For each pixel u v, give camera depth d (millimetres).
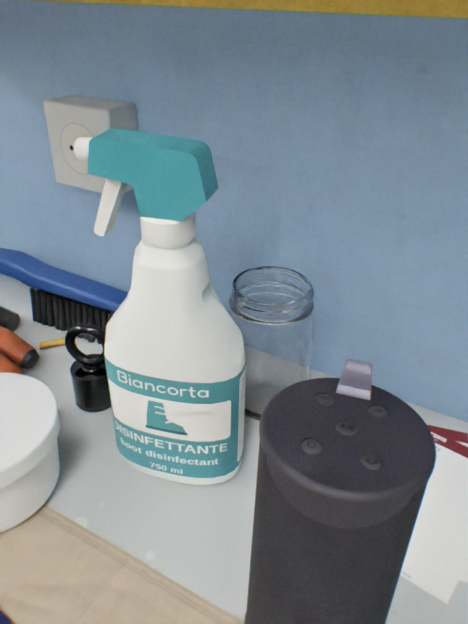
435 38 371
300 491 221
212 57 460
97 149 314
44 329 613
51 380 537
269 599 270
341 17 395
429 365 489
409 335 486
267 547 257
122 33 494
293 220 492
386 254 462
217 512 407
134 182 319
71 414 496
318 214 477
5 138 639
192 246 344
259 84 450
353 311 504
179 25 462
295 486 222
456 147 396
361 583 241
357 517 217
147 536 389
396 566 249
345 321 514
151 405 387
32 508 393
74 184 555
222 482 431
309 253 500
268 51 434
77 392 489
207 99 481
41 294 601
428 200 423
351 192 452
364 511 215
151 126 525
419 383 503
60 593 351
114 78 521
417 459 230
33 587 354
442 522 400
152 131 527
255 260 535
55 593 351
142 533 391
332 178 455
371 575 239
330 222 475
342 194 457
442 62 376
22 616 338
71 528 392
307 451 232
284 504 233
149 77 501
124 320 363
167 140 318
